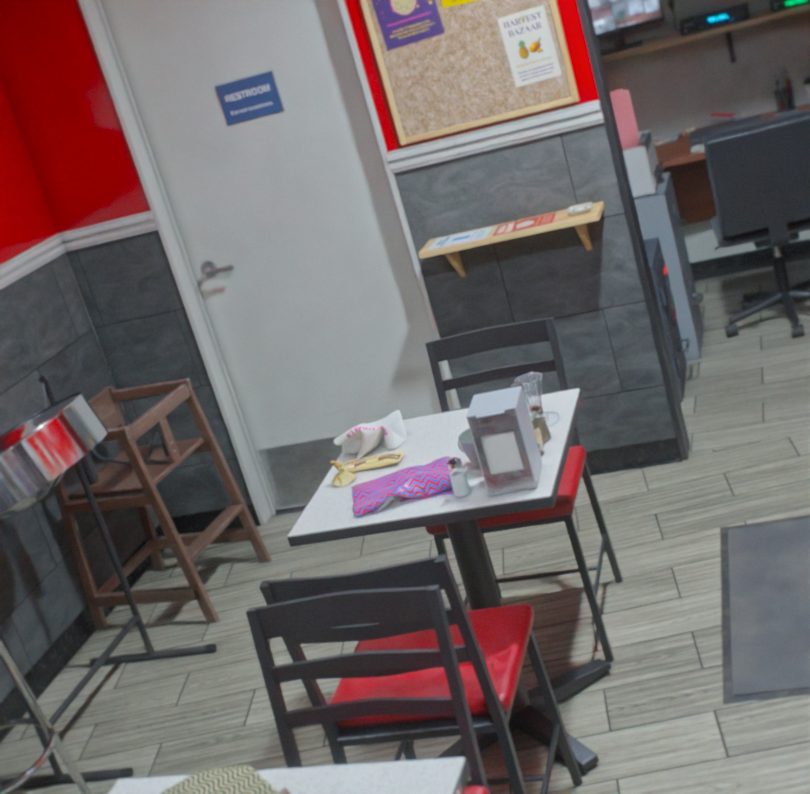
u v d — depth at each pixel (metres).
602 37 5.807
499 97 4.061
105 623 4.397
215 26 4.307
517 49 3.991
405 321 4.538
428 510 2.706
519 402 2.647
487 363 4.430
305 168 4.417
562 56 3.961
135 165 4.477
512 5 3.947
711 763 2.852
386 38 4.077
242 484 4.860
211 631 4.161
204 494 4.919
